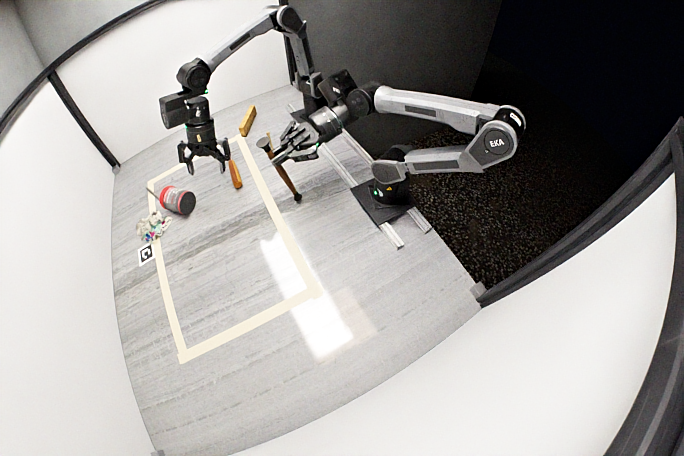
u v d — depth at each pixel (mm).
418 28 1187
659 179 121
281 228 670
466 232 1689
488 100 2600
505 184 1914
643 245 105
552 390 88
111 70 547
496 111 314
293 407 459
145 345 506
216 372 489
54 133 426
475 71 1747
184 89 460
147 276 600
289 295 582
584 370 79
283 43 863
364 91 440
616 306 94
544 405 83
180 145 552
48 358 235
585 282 170
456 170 426
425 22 1164
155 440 386
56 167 431
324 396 471
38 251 309
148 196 743
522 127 309
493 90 2755
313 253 634
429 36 1268
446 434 126
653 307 58
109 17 436
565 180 1976
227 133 880
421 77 1552
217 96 907
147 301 564
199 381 475
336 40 1062
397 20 1091
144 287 584
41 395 172
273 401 464
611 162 2215
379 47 1206
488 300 519
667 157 105
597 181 2004
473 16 1229
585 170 2077
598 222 225
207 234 664
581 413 56
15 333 175
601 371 66
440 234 1684
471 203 1812
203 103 488
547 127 2421
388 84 1477
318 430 337
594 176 2040
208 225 679
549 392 89
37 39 262
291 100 972
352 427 267
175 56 671
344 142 830
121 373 437
